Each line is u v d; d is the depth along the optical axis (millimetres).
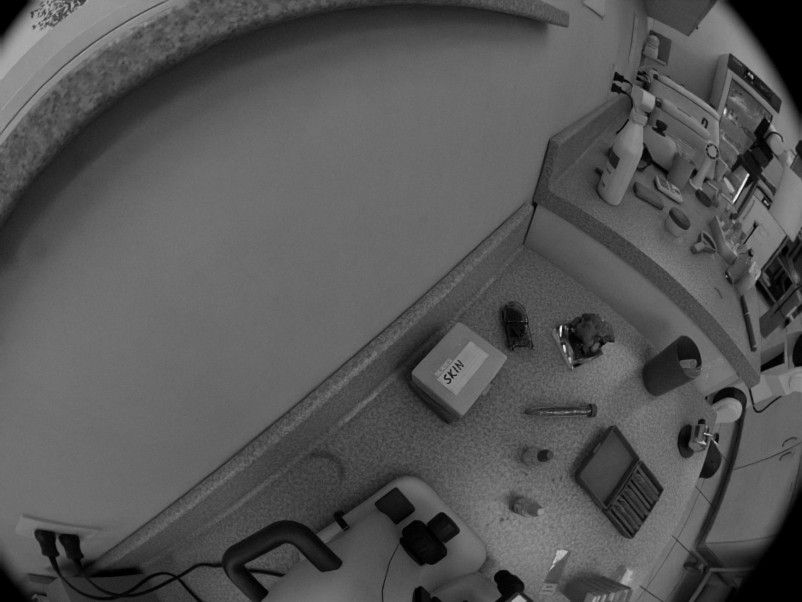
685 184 437
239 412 240
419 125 180
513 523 271
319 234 185
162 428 174
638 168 456
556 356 390
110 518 161
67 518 102
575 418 332
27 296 58
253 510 318
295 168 141
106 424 127
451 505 302
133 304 114
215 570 254
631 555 178
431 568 229
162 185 95
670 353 269
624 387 336
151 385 148
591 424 321
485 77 186
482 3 98
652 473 232
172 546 267
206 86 81
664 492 216
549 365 385
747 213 781
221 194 121
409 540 204
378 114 152
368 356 332
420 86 156
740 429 528
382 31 111
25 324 60
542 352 398
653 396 311
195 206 114
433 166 222
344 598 83
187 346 157
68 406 96
